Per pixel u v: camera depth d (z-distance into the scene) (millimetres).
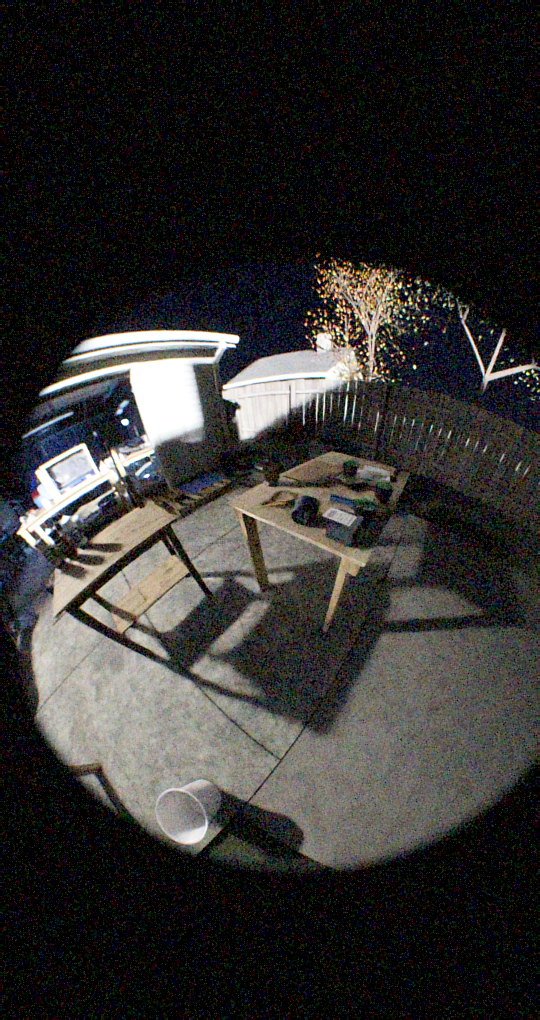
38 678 653
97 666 908
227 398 4789
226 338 1648
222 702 915
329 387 3297
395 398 2749
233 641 1191
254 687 994
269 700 946
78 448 1387
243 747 749
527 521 2429
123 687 861
